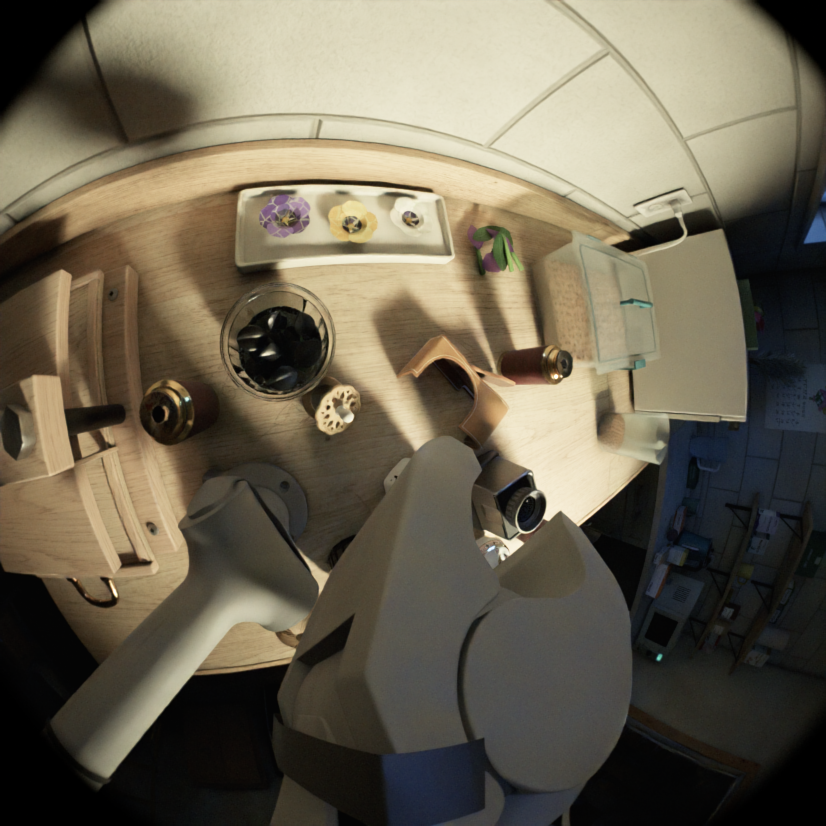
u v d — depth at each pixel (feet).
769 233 0.967
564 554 0.281
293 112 0.524
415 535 0.166
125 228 0.547
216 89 0.315
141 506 0.584
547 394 1.475
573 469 1.625
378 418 1.062
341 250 0.930
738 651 1.763
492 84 0.518
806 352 1.537
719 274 1.103
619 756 3.246
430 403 1.157
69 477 0.322
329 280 0.955
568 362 1.056
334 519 0.991
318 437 0.963
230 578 0.432
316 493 0.961
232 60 0.249
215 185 0.665
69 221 0.326
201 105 0.341
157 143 0.372
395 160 0.838
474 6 0.228
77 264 0.448
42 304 0.248
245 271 0.791
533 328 1.415
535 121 0.682
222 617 0.378
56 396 0.245
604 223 1.440
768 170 0.404
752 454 2.539
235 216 0.769
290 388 0.782
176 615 0.306
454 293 1.192
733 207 0.883
